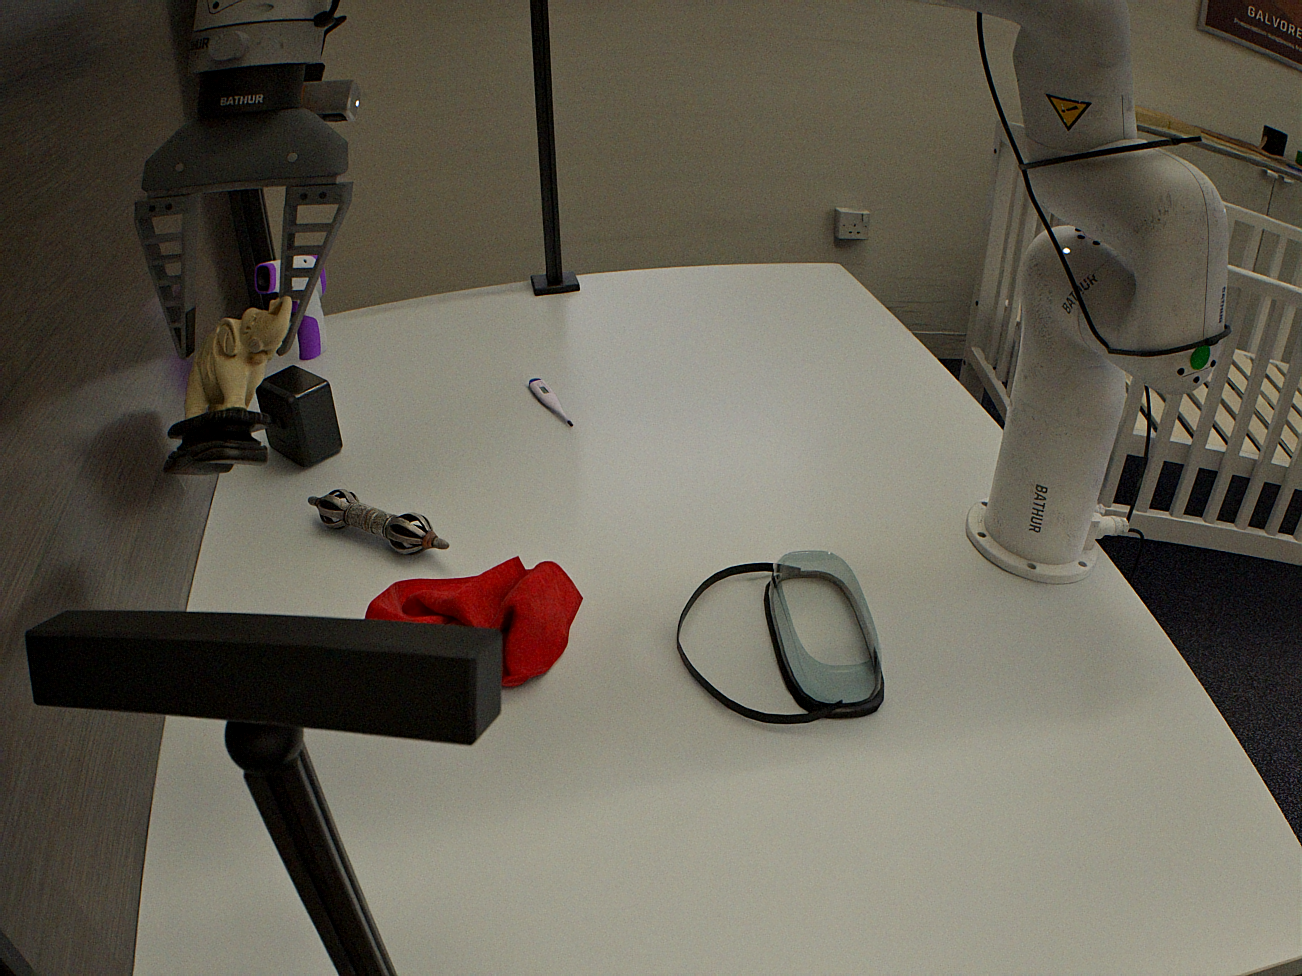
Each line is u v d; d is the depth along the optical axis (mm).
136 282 654
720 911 621
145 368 695
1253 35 1530
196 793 683
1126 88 429
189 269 450
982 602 787
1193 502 2183
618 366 1028
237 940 613
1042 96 457
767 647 752
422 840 655
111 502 627
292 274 459
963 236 2223
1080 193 498
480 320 1123
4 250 407
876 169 2036
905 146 1977
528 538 836
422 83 1669
